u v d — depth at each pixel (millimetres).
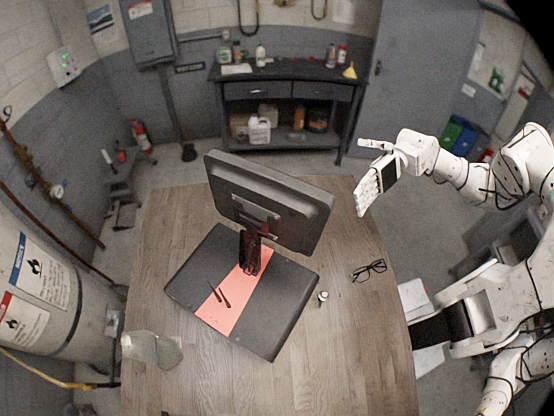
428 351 720
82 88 1218
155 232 725
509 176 210
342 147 1804
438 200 1713
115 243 1608
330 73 1273
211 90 1840
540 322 373
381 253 637
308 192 318
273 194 347
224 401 434
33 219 606
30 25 421
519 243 752
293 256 652
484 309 302
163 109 1957
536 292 132
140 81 1643
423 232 1520
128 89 1687
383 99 1454
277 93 1387
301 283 523
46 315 507
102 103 1548
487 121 1649
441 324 442
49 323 518
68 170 1236
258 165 355
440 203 1690
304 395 432
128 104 1830
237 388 453
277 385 453
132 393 433
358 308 548
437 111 1406
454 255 1366
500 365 190
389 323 511
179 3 1061
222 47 1414
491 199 347
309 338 516
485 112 1544
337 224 708
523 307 163
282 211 352
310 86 1328
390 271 599
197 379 467
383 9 786
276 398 434
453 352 361
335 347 495
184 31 1299
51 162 1046
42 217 993
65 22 712
